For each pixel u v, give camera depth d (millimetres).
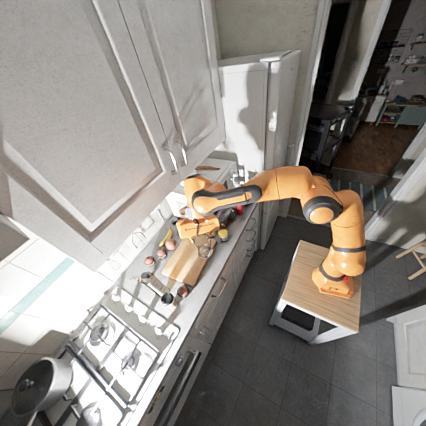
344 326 789
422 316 1049
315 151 2138
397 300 1473
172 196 1142
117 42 450
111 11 414
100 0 388
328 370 1248
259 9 1045
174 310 875
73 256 511
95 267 591
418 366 963
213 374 1344
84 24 378
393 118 3627
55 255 715
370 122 3924
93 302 939
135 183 647
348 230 582
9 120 324
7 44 292
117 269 971
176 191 1106
